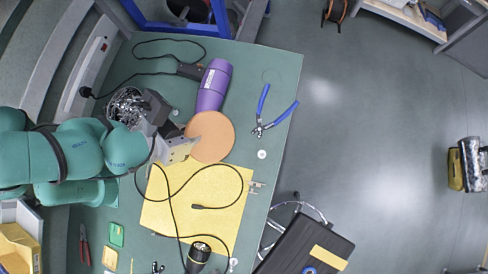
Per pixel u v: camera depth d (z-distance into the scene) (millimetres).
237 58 641
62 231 530
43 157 182
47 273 422
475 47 1196
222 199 559
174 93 624
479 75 1477
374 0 1354
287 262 703
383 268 1194
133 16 655
